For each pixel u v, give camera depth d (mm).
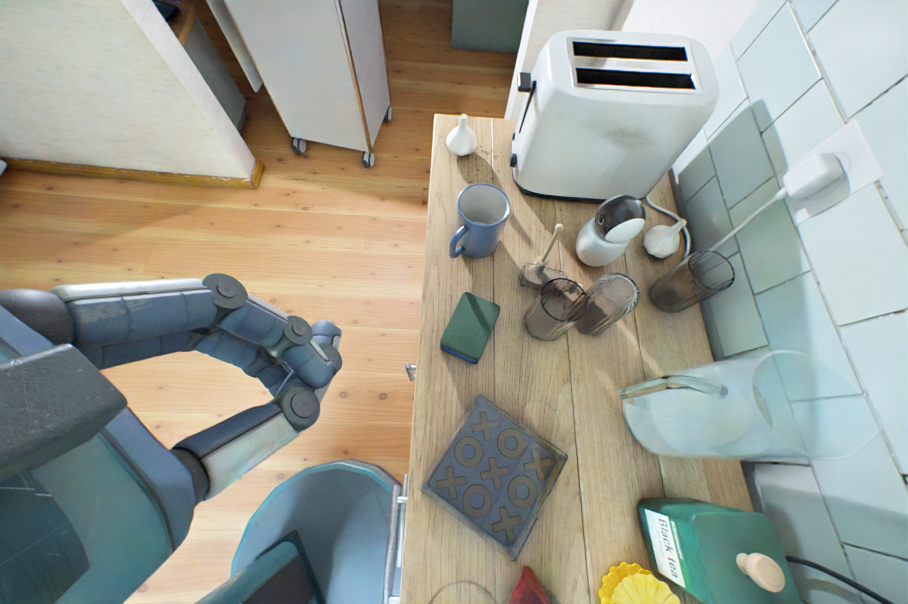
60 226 1550
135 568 73
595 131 485
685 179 631
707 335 570
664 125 474
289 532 968
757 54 508
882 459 349
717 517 357
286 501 994
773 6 492
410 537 430
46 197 1598
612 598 393
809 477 408
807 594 411
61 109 1341
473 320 502
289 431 120
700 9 640
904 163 346
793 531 424
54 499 58
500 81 2021
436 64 2048
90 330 84
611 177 563
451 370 507
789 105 455
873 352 357
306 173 1718
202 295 108
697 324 551
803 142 434
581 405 497
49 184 1623
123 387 1320
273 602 748
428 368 507
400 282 1526
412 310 1482
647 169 546
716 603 332
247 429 107
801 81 444
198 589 1114
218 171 1587
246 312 119
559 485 458
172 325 101
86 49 1130
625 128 479
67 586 63
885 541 347
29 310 77
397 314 1473
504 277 566
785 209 448
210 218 1601
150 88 1231
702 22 631
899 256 343
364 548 961
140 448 77
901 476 337
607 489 459
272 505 989
